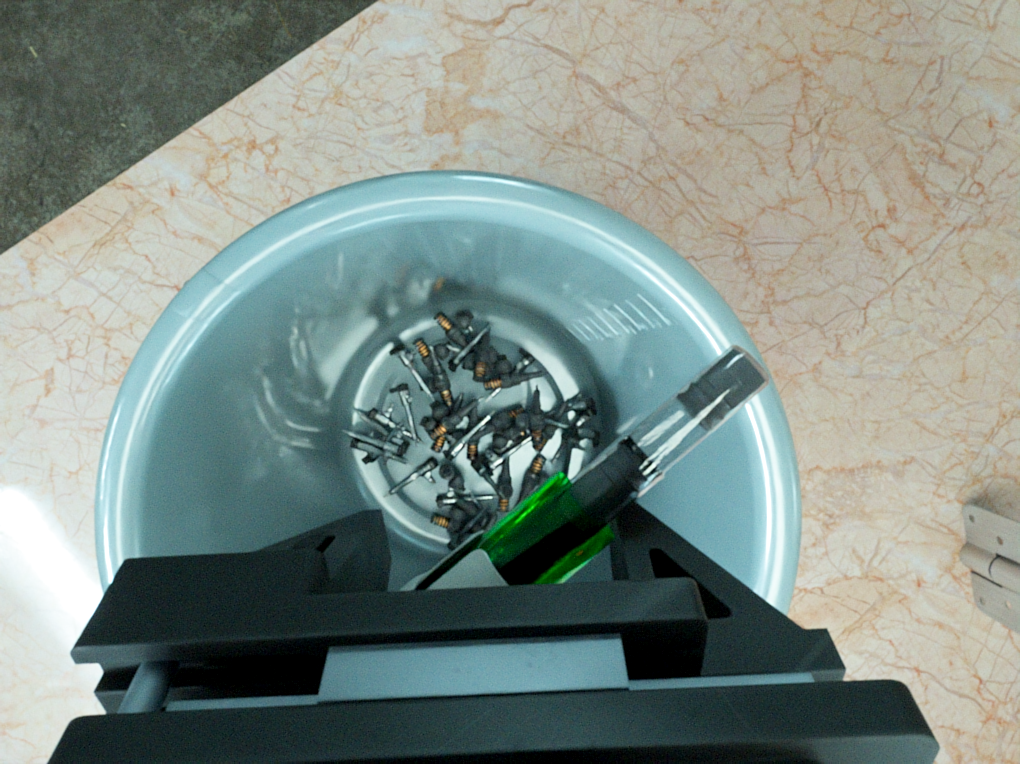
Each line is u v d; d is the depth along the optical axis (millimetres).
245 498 376
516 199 270
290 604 100
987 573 534
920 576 567
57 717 560
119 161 1329
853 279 547
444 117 531
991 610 549
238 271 270
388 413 537
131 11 1309
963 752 579
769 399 279
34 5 1305
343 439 541
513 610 97
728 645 119
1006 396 557
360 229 275
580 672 91
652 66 532
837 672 114
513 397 543
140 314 537
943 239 546
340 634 95
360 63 527
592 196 538
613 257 276
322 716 85
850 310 549
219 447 343
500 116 532
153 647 96
